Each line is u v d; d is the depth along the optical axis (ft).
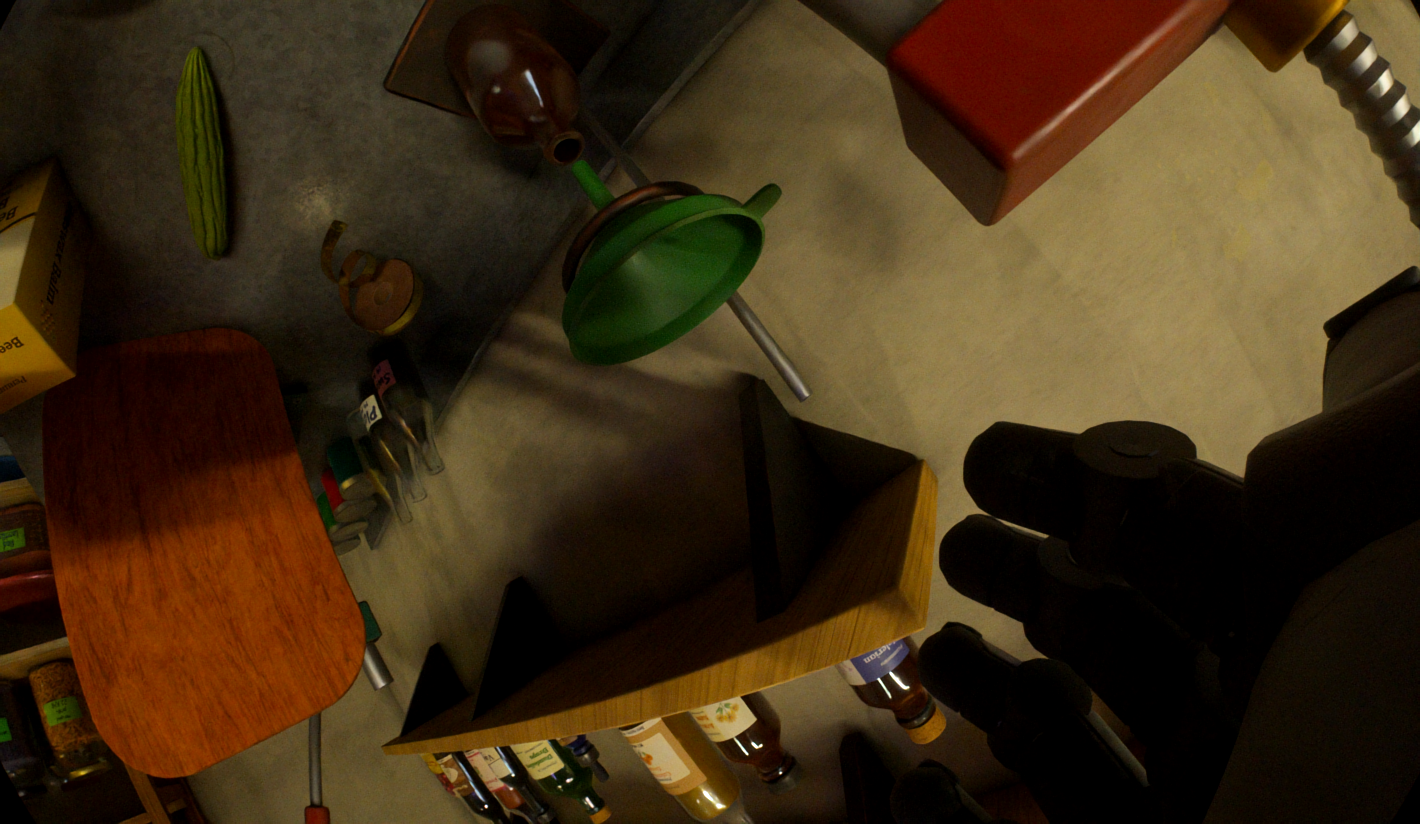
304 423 1.792
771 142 1.176
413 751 1.658
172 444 0.831
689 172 1.309
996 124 0.240
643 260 0.926
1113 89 0.207
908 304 1.067
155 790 1.074
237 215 0.894
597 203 0.844
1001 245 0.941
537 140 0.895
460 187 1.409
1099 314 0.851
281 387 1.519
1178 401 0.774
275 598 0.868
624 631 1.527
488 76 0.822
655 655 0.928
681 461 1.448
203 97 0.559
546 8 1.003
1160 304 0.774
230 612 0.761
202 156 0.633
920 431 1.089
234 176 0.808
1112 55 0.193
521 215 1.608
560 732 0.912
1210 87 0.609
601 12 1.140
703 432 1.395
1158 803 0.171
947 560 0.384
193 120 0.568
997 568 0.343
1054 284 0.894
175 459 0.822
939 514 1.085
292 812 2.203
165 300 0.864
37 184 0.310
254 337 1.244
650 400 1.478
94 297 0.643
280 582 0.899
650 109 1.285
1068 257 0.869
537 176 1.547
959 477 1.052
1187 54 0.242
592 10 1.118
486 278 1.749
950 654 0.370
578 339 0.832
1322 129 0.456
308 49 0.713
